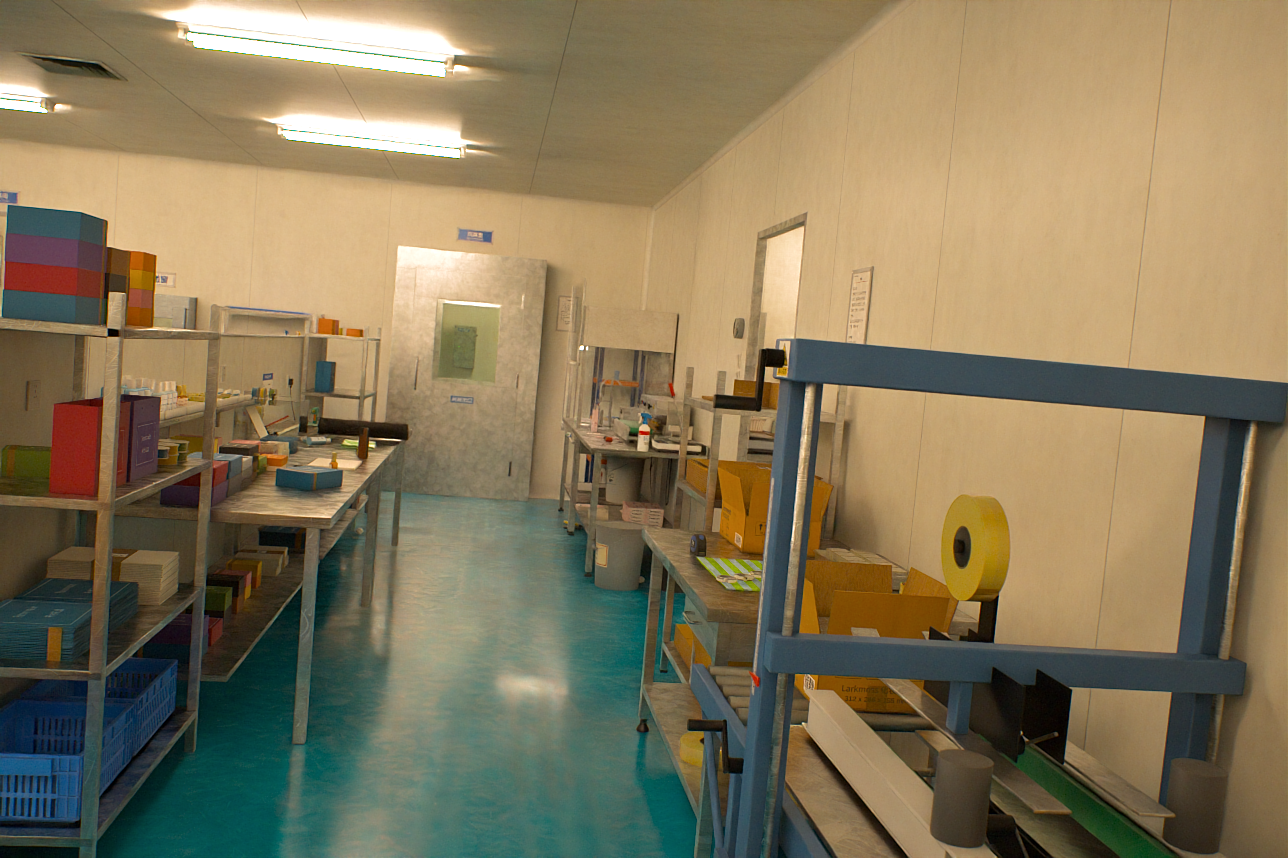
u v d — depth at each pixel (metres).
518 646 5.263
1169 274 2.369
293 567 5.511
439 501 9.717
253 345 6.182
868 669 1.916
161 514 3.643
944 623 2.636
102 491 2.630
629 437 7.624
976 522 2.094
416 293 9.899
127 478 2.960
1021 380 1.906
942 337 3.539
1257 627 2.022
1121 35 2.629
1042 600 2.793
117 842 2.980
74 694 3.532
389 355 10.241
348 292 10.149
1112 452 2.532
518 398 10.129
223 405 4.780
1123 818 1.860
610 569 6.680
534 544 8.012
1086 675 1.971
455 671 4.780
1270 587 1.997
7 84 7.234
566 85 5.928
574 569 7.226
